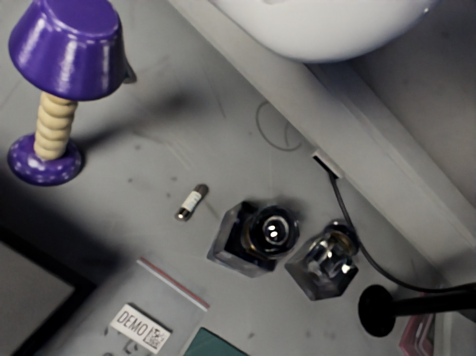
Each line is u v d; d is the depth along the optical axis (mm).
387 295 443
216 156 359
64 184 267
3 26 275
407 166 421
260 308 336
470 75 390
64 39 148
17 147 245
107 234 275
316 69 374
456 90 407
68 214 263
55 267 245
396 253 492
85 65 159
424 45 385
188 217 320
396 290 467
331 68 382
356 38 60
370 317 413
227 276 326
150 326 268
